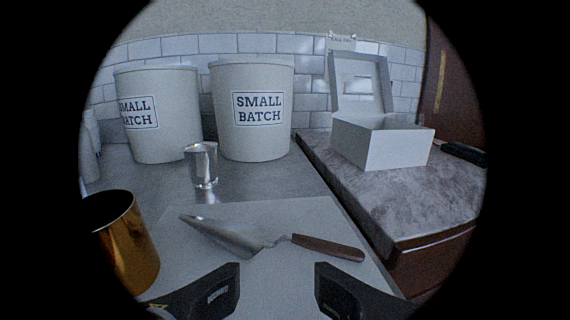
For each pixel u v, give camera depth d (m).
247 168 0.455
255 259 0.207
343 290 0.089
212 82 0.454
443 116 0.950
